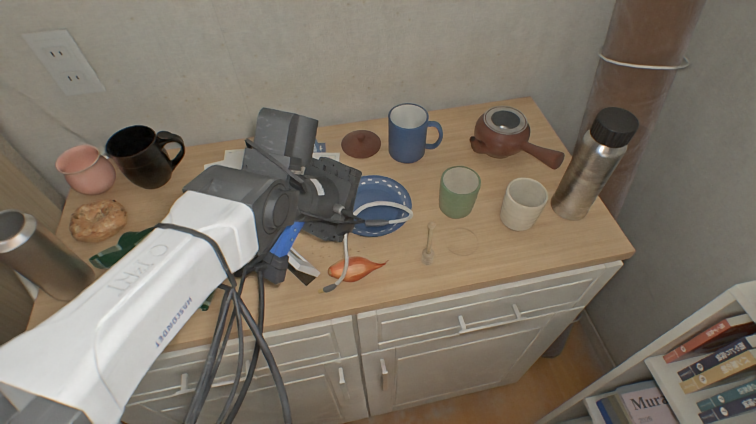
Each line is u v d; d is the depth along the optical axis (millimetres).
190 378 729
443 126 914
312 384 903
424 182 817
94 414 226
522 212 685
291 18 741
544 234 742
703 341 666
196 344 643
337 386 954
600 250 722
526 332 935
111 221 730
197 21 711
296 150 434
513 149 808
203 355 664
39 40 677
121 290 264
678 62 767
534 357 1132
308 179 485
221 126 890
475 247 727
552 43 902
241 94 839
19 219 594
